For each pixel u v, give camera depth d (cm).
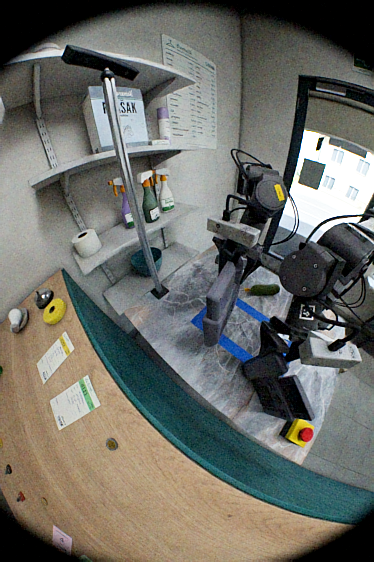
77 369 23.2
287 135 57.3
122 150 18.9
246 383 34.5
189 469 12.1
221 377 36.6
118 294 72.5
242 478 11.1
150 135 42.1
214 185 100.1
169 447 14.8
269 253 154.6
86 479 8.3
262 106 48.6
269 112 50.1
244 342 43.0
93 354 25.7
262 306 51.3
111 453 13.1
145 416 18.8
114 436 15.4
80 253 42.4
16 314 27.2
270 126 59.5
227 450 22.9
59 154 24.4
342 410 54.5
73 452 11.5
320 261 11.1
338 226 12.6
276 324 24.1
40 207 30.3
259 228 24.4
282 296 53.6
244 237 18.8
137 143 31.6
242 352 40.9
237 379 35.7
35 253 36.4
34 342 26.3
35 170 21.5
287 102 35.4
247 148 86.7
